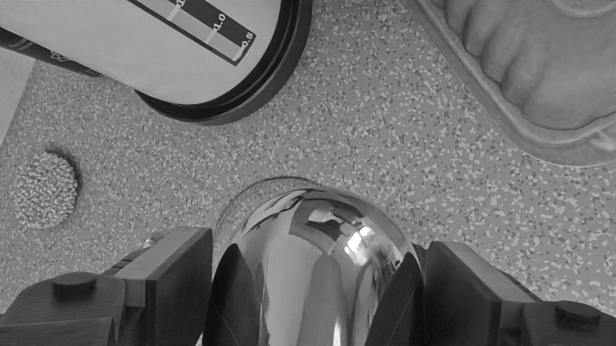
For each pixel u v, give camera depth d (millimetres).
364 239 90
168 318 74
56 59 409
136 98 441
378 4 357
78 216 456
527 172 308
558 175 301
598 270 288
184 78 329
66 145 470
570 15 236
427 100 336
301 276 84
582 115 252
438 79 335
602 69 231
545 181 303
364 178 349
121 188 438
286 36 366
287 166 375
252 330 81
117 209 438
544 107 253
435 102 334
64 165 451
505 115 278
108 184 445
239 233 98
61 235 463
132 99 442
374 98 352
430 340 98
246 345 81
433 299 97
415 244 331
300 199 97
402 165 339
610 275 286
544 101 249
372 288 85
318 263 85
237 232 99
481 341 70
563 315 58
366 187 348
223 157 398
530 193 306
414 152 337
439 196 328
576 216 295
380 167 345
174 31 287
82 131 463
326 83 368
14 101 502
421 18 305
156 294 68
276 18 350
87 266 446
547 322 58
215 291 94
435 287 96
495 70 271
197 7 286
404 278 91
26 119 495
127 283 67
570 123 260
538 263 301
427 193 331
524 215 306
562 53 237
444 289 90
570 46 236
